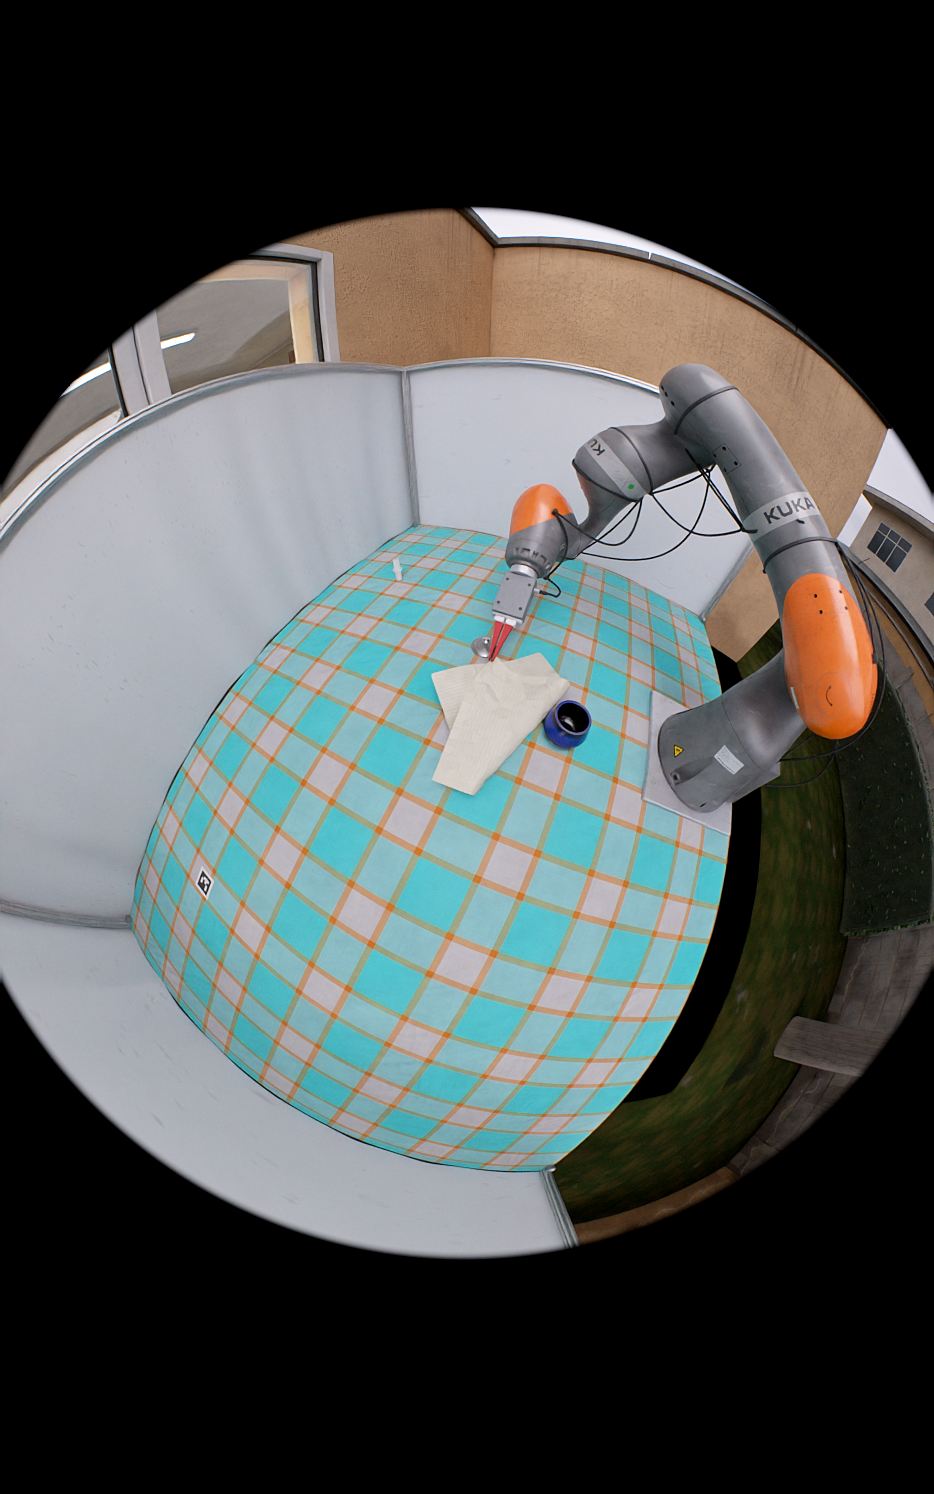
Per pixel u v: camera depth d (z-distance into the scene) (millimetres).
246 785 424
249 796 414
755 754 257
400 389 381
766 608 1101
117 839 232
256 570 459
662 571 680
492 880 370
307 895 344
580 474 274
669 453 171
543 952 314
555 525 376
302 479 408
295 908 331
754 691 263
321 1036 217
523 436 491
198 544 282
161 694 339
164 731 367
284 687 532
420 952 316
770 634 2115
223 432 145
